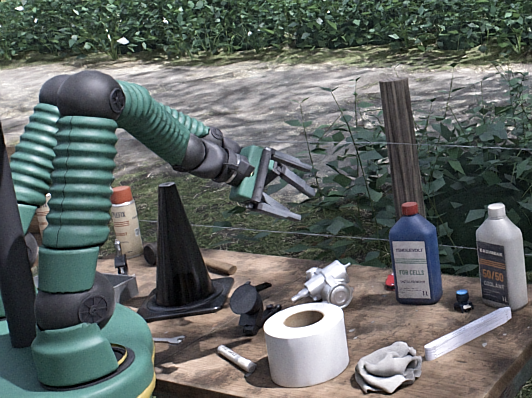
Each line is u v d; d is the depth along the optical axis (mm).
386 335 1725
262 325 1819
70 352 1164
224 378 1601
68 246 1174
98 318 1197
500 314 1724
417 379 1532
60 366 1165
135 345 1305
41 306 1171
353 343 1702
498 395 1507
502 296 1785
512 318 1754
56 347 1167
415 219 1838
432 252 1840
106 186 1223
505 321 1736
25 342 1330
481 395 1457
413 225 1832
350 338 1726
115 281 2097
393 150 2177
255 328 1780
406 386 1511
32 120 1535
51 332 1167
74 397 1158
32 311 1334
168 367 1667
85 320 1179
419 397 1469
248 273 2155
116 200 2327
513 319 1748
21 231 1322
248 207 1611
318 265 2169
